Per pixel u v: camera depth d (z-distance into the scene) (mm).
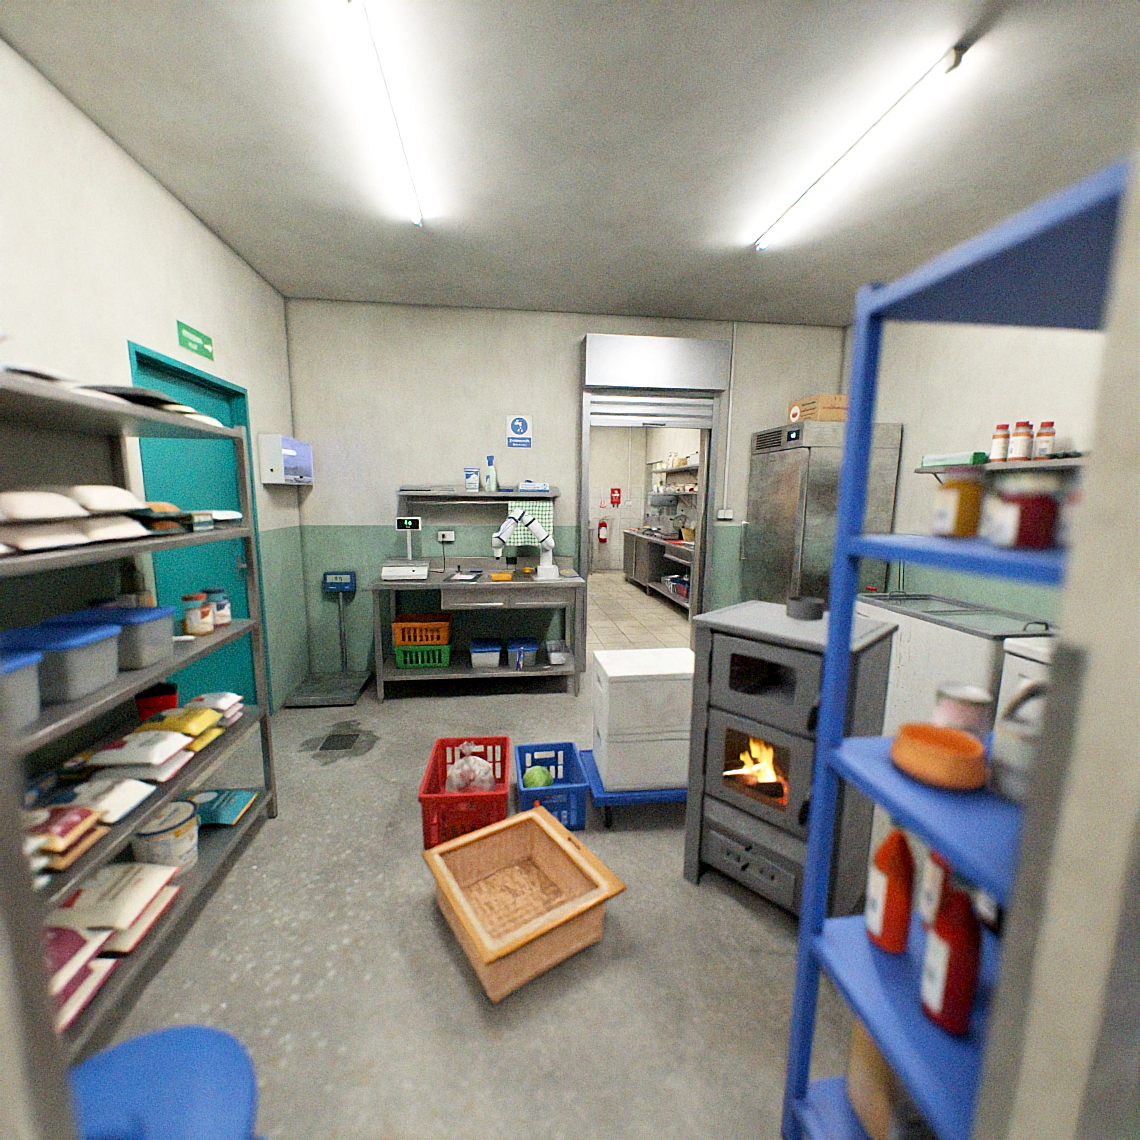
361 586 3969
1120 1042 462
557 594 3556
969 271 703
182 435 1923
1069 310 845
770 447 3842
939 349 3243
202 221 2594
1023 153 2028
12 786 411
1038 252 647
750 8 1437
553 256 2939
